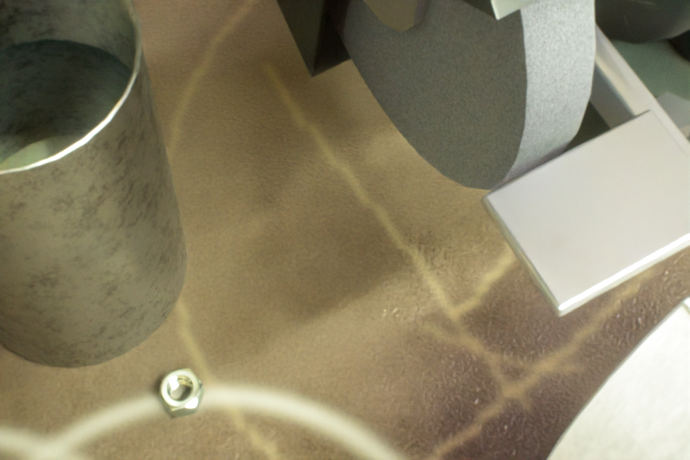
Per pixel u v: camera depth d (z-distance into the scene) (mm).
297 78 492
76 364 430
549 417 421
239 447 418
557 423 420
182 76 494
